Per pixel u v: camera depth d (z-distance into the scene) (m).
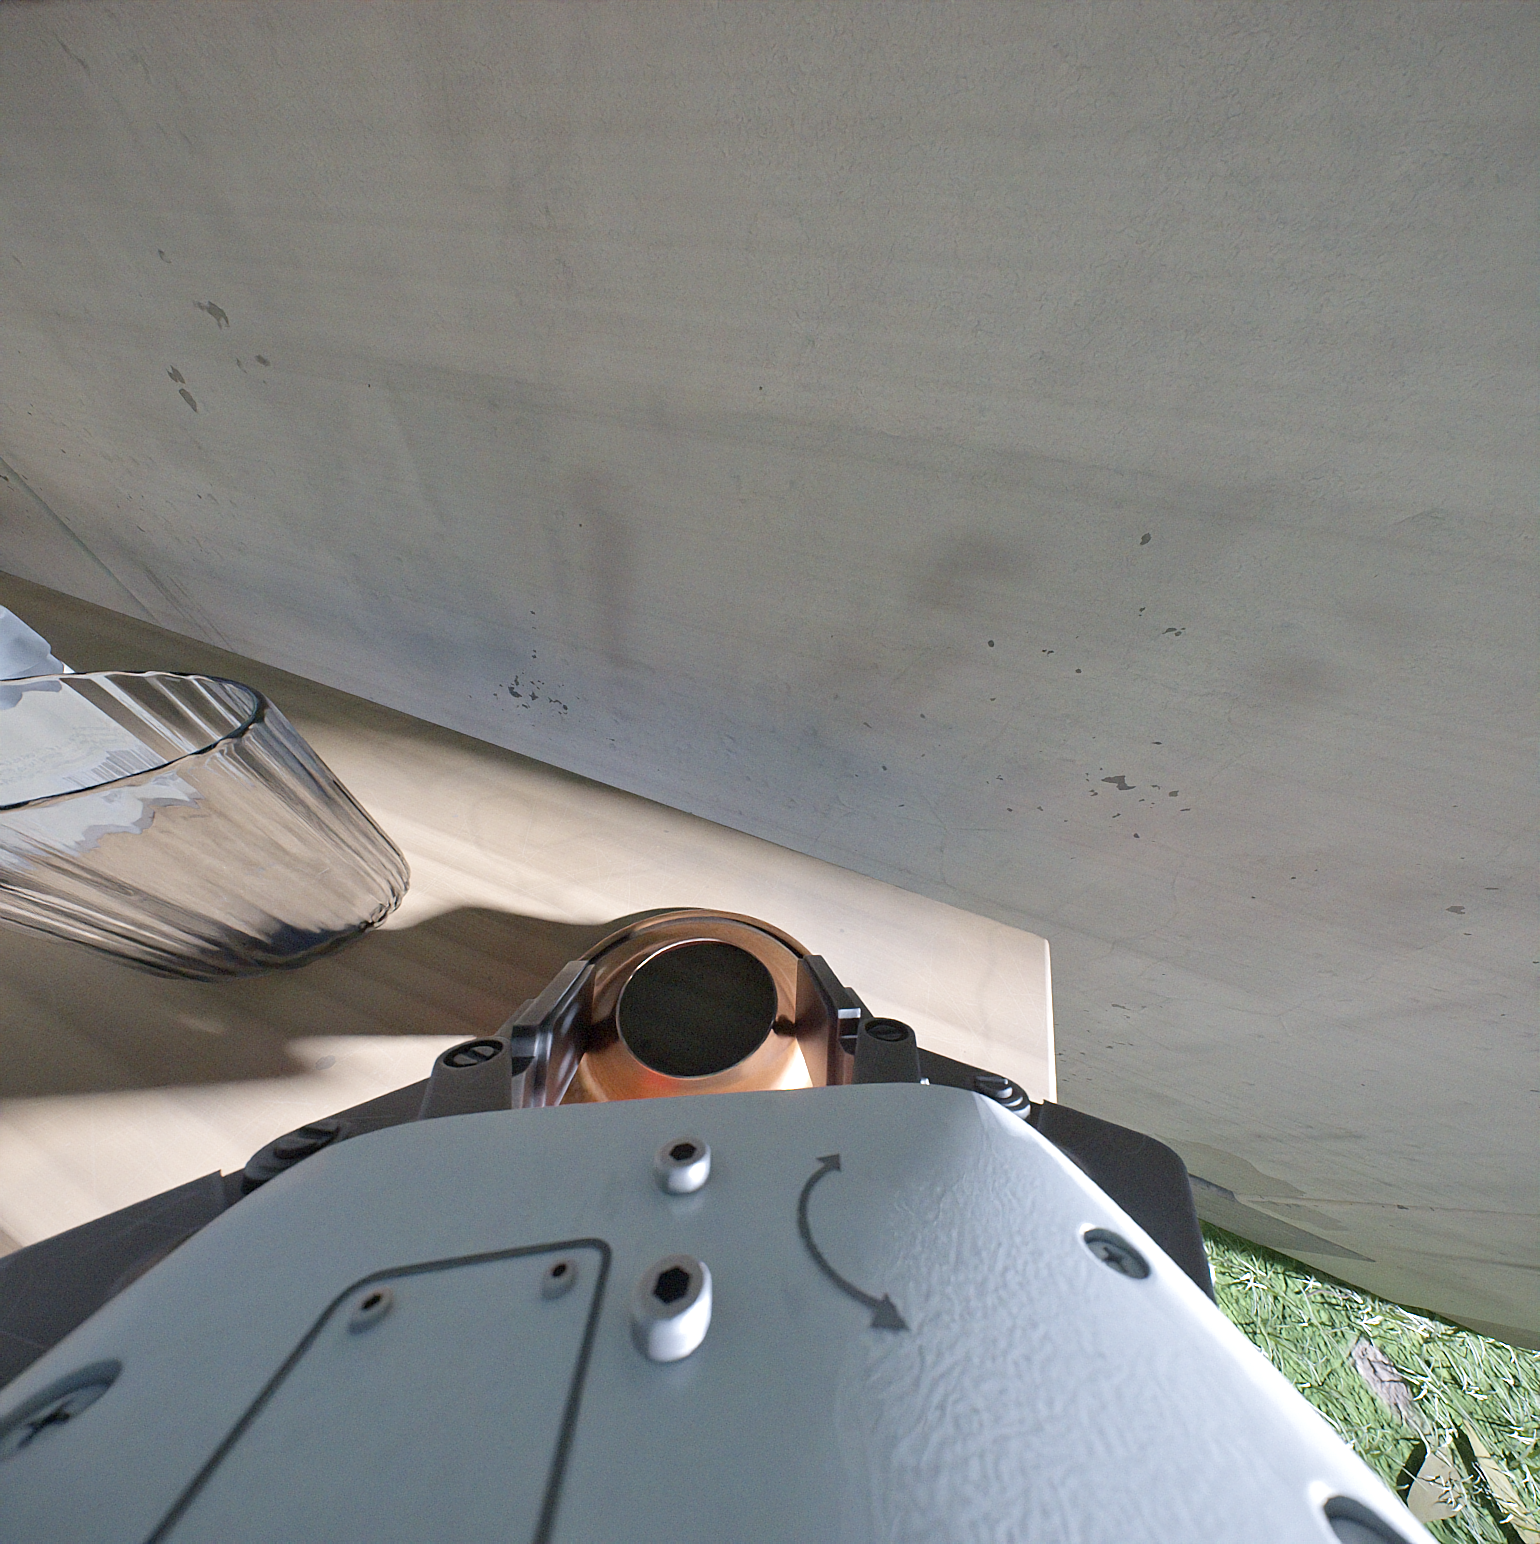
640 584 0.243
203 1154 0.103
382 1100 0.077
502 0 0.126
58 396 0.310
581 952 0.156
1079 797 0.235
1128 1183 0.066
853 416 0.161
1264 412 0.128
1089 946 0.314
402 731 0.245
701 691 0.281
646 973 0.153
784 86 0.119
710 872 0.193
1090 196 0.114
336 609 0.366
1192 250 0.114
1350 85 0.094
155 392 0.275
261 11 0.145
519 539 0.252
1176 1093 0.412
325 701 0.259
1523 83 0.089
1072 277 0.124
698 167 0.134
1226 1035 0.327
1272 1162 0.436
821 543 0.195
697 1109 0.062
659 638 0.264
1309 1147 0.392
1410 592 0.141
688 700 0.291
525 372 0.191
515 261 0.166
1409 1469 0.464
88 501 0.390
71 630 0.284
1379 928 0.225
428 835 0.188
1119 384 0.134
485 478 0.233
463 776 0.222
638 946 0.156
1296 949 0.252
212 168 0.181
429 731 0.249
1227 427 0.132
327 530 0.305
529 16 0.127
